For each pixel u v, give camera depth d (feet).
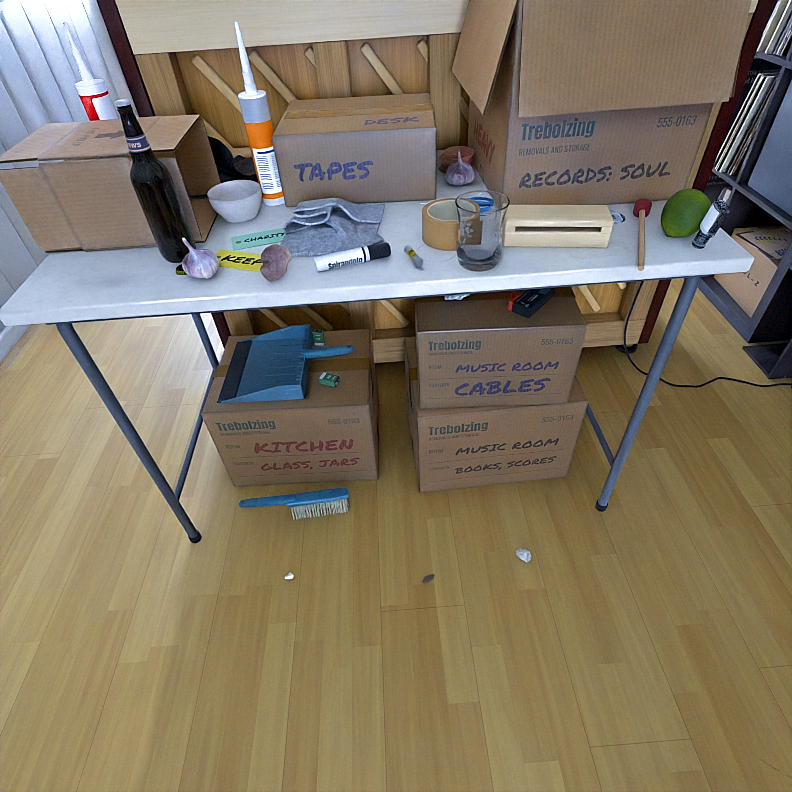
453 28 3.526
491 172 3.178
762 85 5.326
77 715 3.399
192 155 3.246
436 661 3.536
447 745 3.180
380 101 3.414
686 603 3.742
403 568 4.044
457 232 2.717
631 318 5.368
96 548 4.304
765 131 5.419
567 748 3.140
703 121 2.807
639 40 2.467
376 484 4.645
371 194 3.238
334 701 3.387
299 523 4.386
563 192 3.018
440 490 4.564
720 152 6.006
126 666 3.608
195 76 3.786
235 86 3.846
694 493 4.417
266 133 3.040
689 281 2.799
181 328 6.565
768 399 5.178
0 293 6.342
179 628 3.784
